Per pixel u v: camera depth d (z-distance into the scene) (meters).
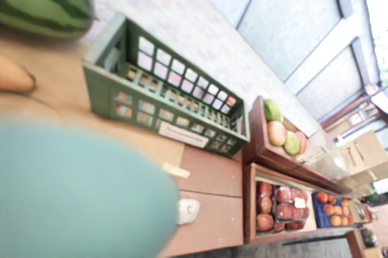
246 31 3.193
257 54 3.611
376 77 4.695
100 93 0.233
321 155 0.567
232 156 0.471
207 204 0.362
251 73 2.887
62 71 0.258
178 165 0.346
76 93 0.260
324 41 3.594
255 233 0.453
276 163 0.559
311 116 5.595
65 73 0.260
